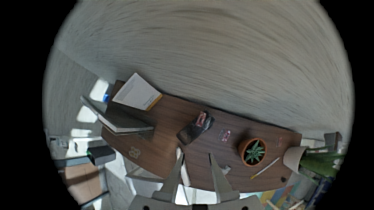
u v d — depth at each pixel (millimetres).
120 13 56
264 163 327
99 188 549
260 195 795
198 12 60
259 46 74
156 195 62
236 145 354
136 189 329
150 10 60
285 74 89
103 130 362
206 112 327
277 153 333
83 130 555
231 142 357
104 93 887
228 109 388
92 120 719
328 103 61
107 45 126
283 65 78
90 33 74
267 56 80
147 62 182
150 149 351
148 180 362
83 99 181
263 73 110
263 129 364
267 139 353
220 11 54
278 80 107
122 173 897
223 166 335
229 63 120
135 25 80
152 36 101
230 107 346
